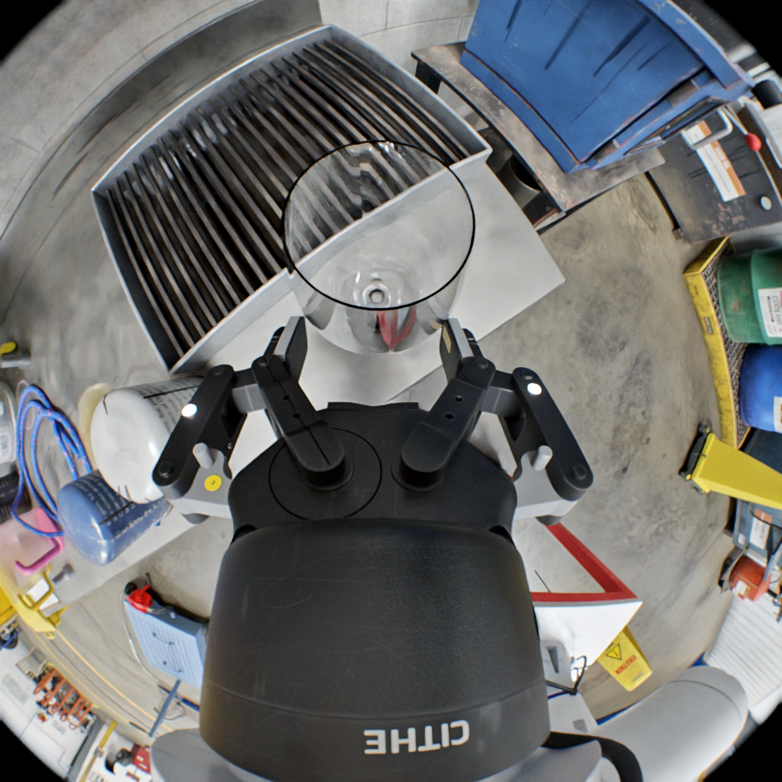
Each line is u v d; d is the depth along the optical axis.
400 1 0.247
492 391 0.122
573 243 1.167
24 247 0.234
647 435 1.288
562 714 0.223
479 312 0.309
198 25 0.154
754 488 0.748
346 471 0.083
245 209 0.284
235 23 0.176
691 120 0.179
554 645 0.364
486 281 0.305
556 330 1.212
